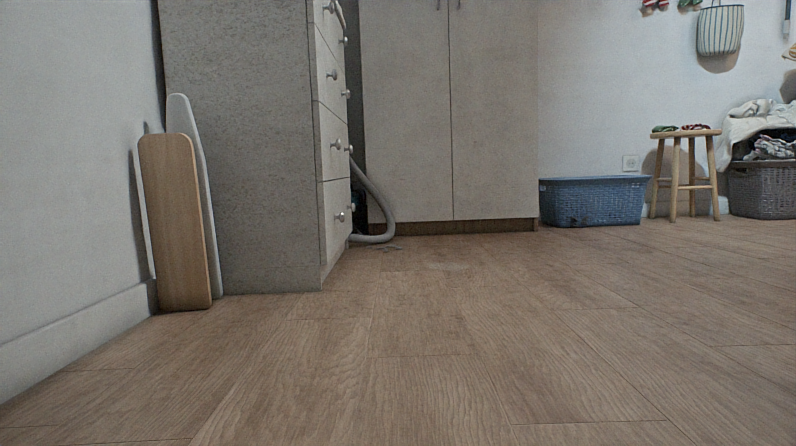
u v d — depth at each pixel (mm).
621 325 1040
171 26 1348
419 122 2419
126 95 1192
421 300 1286
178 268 1253
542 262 1720
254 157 1383
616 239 2161
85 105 1037
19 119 859
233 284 1418
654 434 629
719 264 1595
